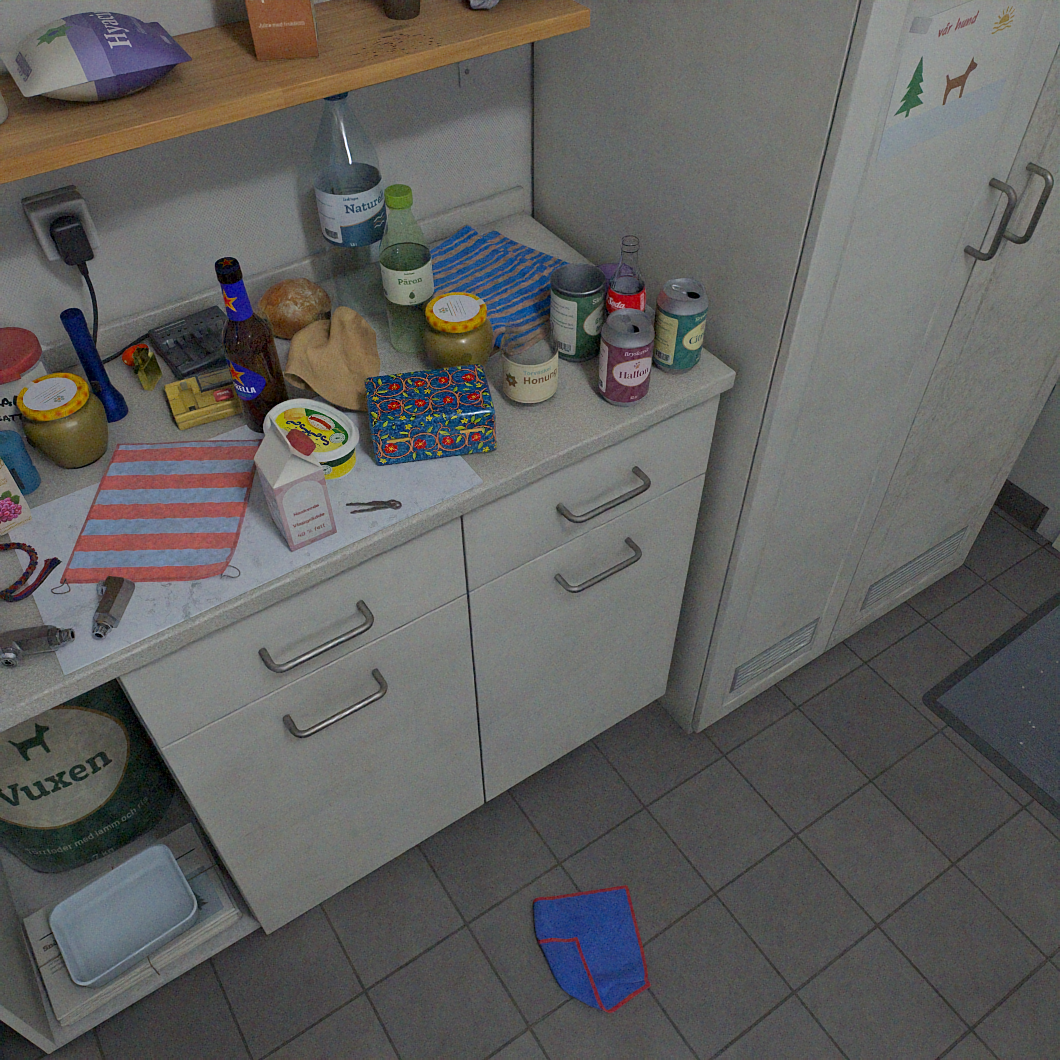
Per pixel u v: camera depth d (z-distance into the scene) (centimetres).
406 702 136.1
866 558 180.6
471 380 115.7
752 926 166.1
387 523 108.7
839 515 160.7
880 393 141.0
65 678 95.1
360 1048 153.7
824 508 155.5
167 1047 154.1
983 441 176.7
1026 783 183.6
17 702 93.3
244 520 109.3
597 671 164.5
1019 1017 155.8
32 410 109.0
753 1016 156.3
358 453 116.8
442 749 150.8
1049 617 210.3
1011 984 159.2
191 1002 158.7
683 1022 155.8
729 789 183.8
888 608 207.2
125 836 162.2
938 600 214.6
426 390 114.5
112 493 112.0
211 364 126.0
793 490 145.0
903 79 99.1
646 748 190.0
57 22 98.1
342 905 169.4
